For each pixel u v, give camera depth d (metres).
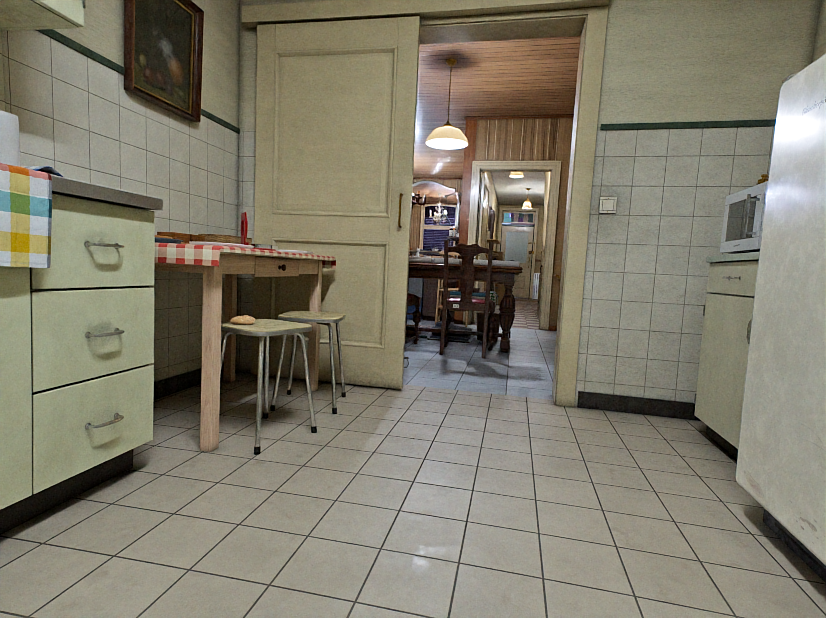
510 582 1.127
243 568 1.130
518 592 1.094
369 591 1.071
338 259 2.826
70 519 1.310
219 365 1.800
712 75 2.404
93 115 1.978
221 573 1.110
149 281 1.545
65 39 1.841
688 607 1.082
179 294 2.534
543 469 1.780
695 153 2.443
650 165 2.489
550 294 6.181
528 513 1.450
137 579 1.081
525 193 11.943
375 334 2.812
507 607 1.044
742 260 1.924
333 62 2.748
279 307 2.929
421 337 4.951
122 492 1.464
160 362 2.432
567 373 2.638
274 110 2.834
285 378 2.963
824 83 1.197
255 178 2.895
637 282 2.541
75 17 1.520
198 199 2.633
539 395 2.861
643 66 2.465
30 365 1.190
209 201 2.726
